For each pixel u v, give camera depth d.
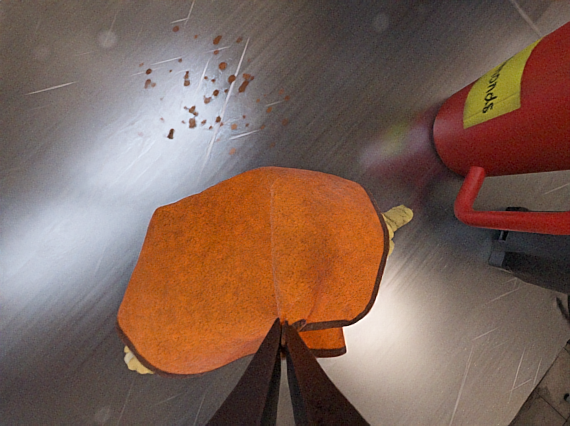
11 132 0.142
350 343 0.173
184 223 0.135
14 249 0.143
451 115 0.162
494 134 0.134
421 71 0.179
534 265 0.161
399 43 0.177
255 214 0.143
